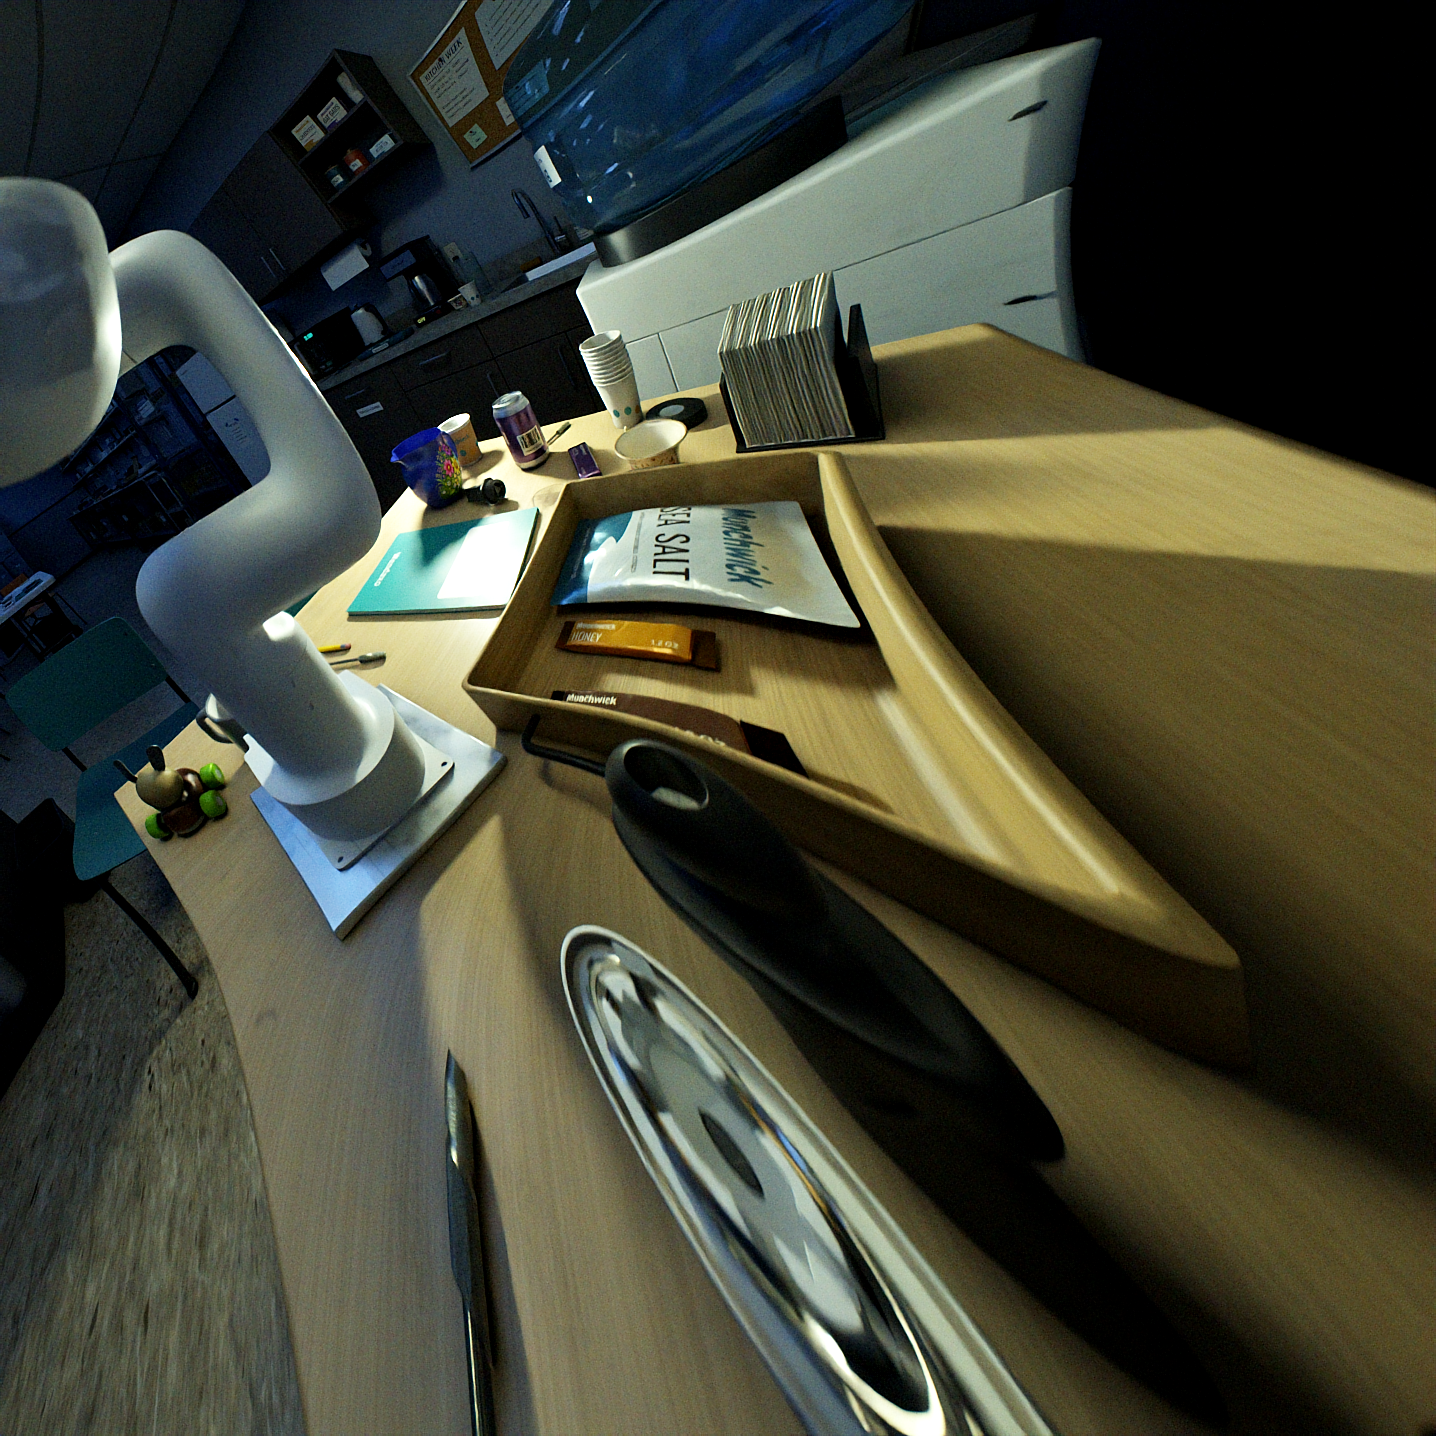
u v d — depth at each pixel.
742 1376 0.151
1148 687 0.208
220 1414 0.577
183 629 0.266
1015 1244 0.142
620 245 0.604
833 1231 0.121
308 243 2.017
